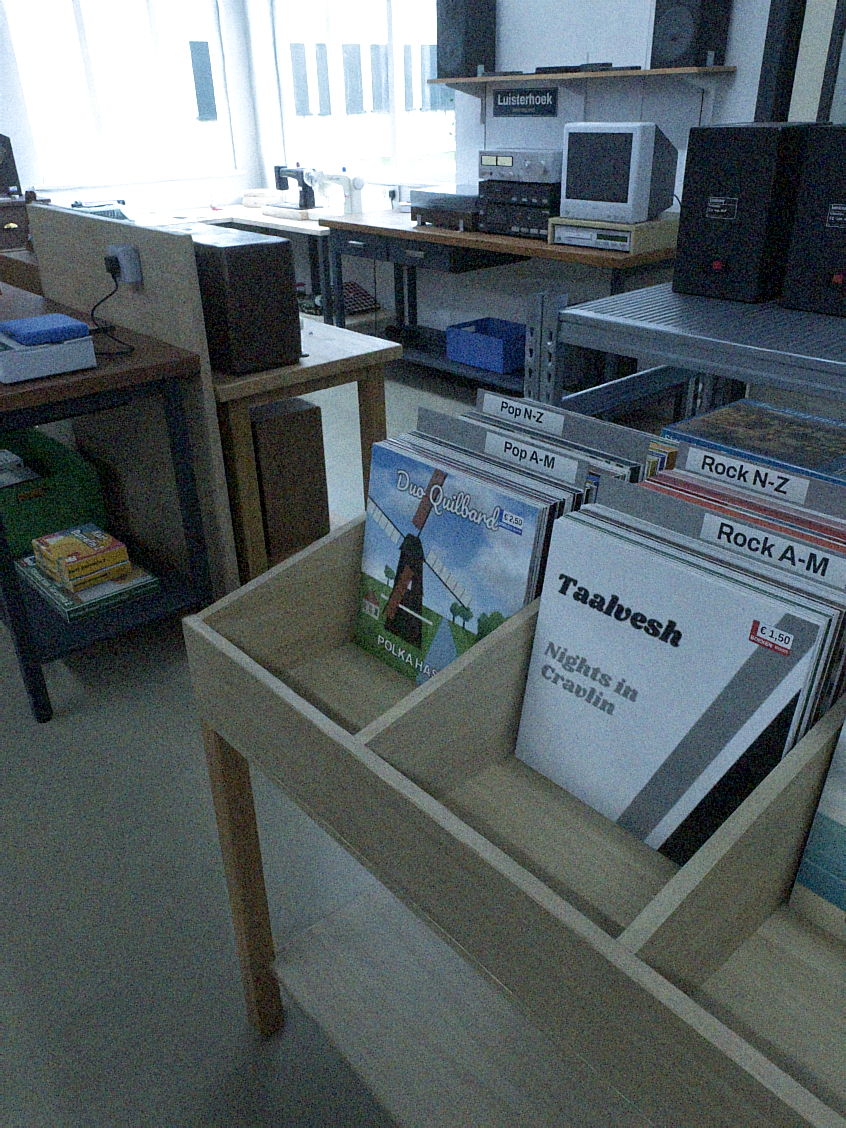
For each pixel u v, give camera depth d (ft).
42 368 6.618
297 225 16.707
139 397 7.187
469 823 3.398
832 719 2.851
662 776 3.179
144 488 9.108
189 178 19.263
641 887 3.112
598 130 11.390
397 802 2.927
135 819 6.543
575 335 4.546
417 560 4.050
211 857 6.196
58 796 6.783
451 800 3.509
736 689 2.906
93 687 8.022
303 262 20.153
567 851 3.263
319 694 4.151
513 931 2.638
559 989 2.550
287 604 4.179
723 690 2.942
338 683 4.224
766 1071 2.060
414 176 16.883
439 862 2.842
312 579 4.229
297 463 8.714
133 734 7.414
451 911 2.885
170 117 18.812
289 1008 5.169
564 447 4.023
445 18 13.948
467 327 16.851
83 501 9.275
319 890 5.914
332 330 9.138
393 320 18.422
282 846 6.266
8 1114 4.702
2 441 10.445
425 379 16.366
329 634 4.421
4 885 6.039
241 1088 4.772
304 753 3.360
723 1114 2.180
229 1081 4.807
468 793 3.542
